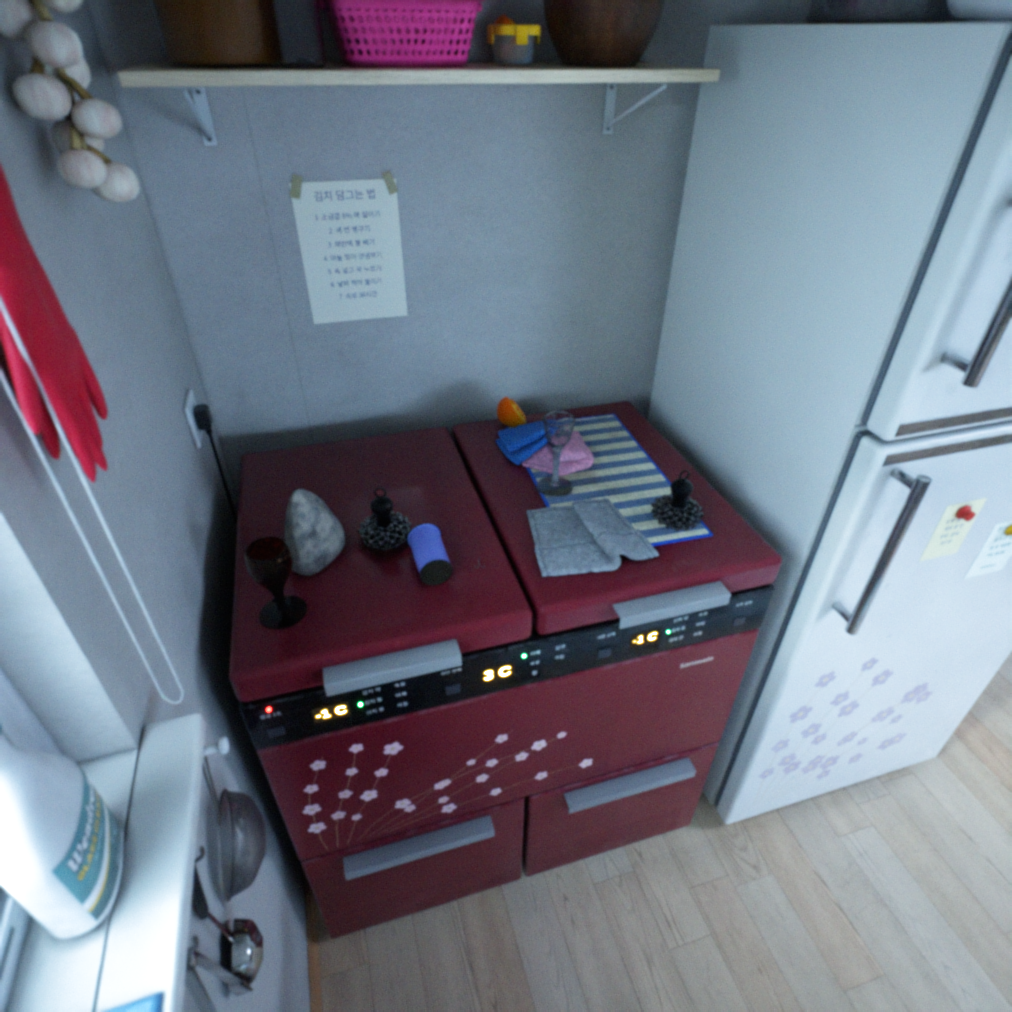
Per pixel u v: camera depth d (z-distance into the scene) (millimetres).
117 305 871
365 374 1463
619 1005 1408
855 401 1026
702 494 1265
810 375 1112
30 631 555
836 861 1658
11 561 513
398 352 1456
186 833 602
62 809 496
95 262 811
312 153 1186
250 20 899
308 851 1211
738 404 1321
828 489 1116
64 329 533
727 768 1629
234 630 971
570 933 1520
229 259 1247
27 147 660
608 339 1595
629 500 1240
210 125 1114
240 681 908
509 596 1032
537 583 1057
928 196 850
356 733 1049
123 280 921
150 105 1079
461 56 999
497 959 1476
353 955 1480
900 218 895
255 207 1209
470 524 1181
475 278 1409
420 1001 1411
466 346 1496
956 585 1304
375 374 1470
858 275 979
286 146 1168
